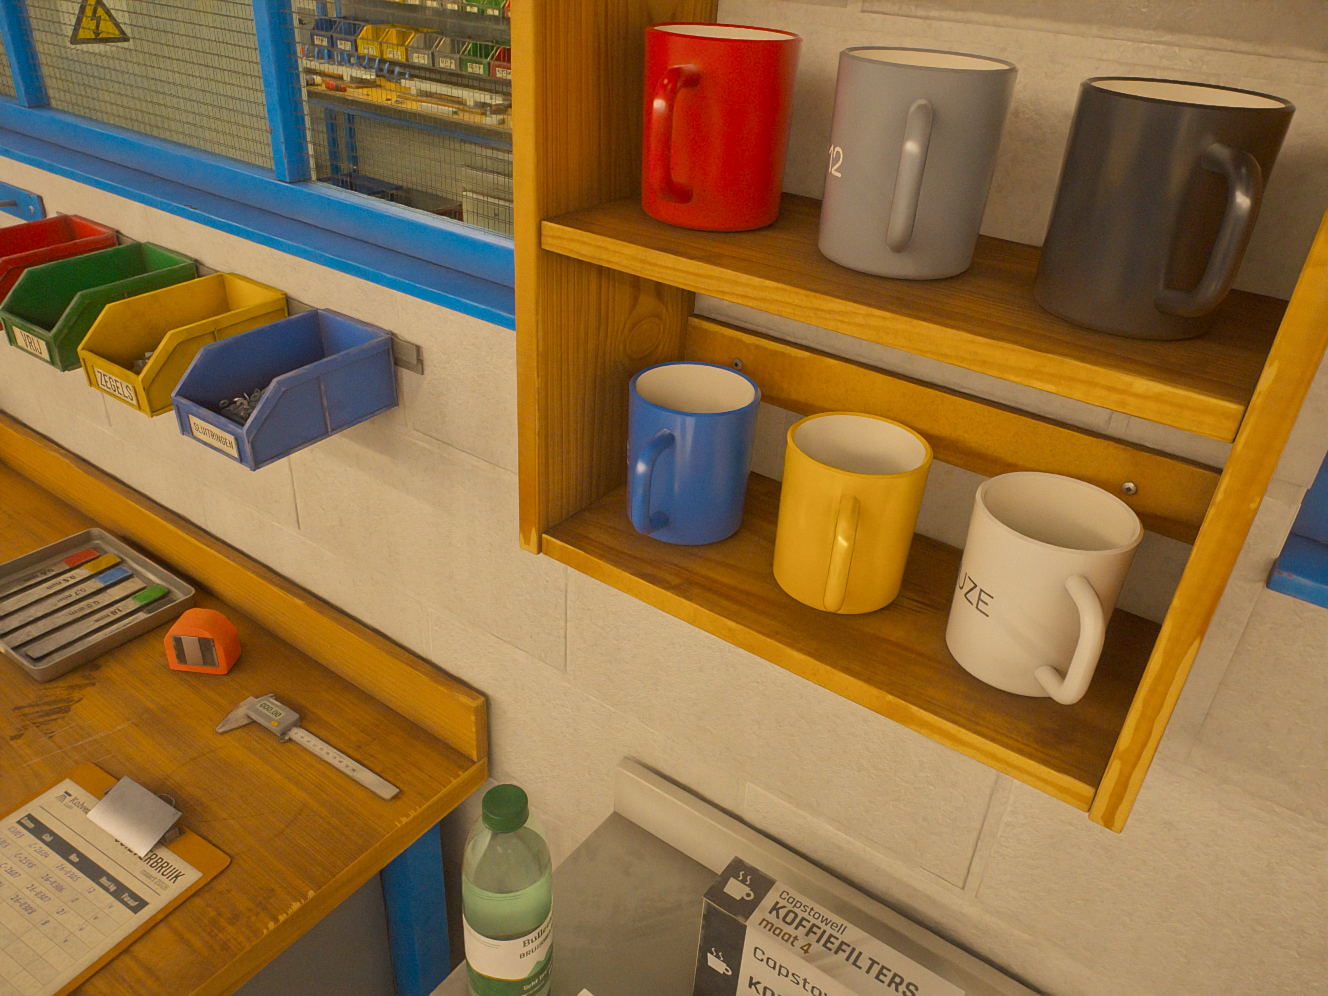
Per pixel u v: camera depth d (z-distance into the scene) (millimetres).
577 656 937
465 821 1188
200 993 832
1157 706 430
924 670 538
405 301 885
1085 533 540
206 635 1128
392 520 1030
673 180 519
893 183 452
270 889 914
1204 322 423
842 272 483
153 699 1117
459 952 1340
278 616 1201
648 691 896
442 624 1053
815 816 836
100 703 1107
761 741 836
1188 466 537
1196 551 395
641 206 554
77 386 1347
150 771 1027
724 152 505
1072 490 538
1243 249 363
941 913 791
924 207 455
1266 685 573
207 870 924
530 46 488
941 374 615
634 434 610
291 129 953
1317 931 613
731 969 747
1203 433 380
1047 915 730
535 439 597
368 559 1086
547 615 941
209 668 1153
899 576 577
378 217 913
